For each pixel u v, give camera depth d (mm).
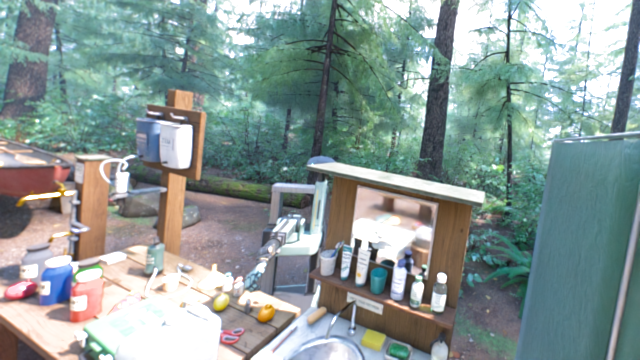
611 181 767
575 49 20310
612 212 734
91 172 2010
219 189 4593
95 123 8100
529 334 1457
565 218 1149
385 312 1072
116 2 8245
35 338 905
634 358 629
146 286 1228
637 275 620
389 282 1064
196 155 1408
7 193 2510
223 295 1151
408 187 879
